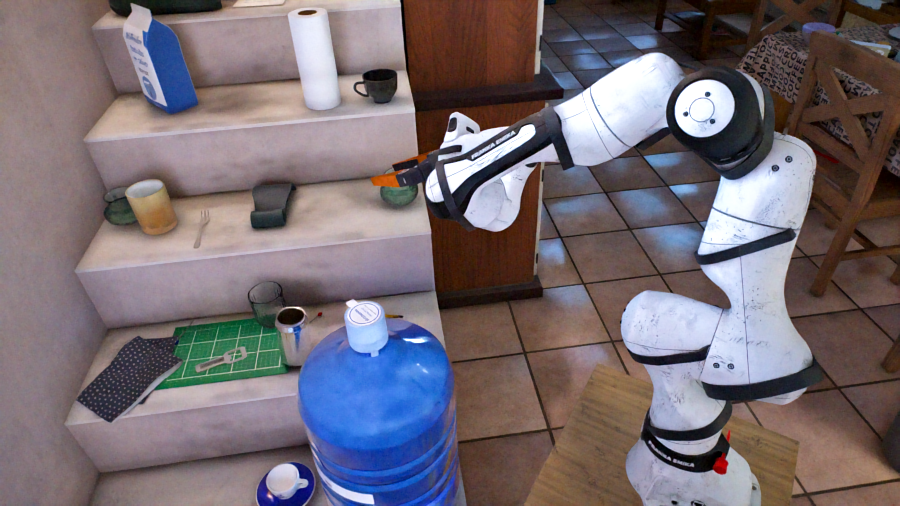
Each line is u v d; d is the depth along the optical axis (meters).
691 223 2.754
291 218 1.350
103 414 1.135
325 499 1.175
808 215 2.772
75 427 1.152
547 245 2.657
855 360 2.061
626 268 2.508
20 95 1.121
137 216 1.288
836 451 1.781
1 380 0.981
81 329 1.238
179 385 1.190
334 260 1.318
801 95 2.231
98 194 1.375
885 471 1.724
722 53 4.535
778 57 2.451
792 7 2.933
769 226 0.728
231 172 1.436
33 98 1.162
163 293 1.307
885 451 1.761
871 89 2.023
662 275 2.463
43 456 1.067
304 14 1.318
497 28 1.760
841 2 2.937
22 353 1.042
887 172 2.205
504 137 0.876
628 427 1.117
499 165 0.872
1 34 1.085
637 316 0.837
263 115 1.386
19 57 1.132
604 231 2.729
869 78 1.901
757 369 0.760
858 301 2.297
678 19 4.821
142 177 1.411
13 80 1.105
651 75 0.781
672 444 0.912
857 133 2.007
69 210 1.245
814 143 2.405
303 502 1.152
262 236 1.297
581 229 2.747
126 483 1.218
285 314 1.202
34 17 1.197
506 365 2.100
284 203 1.352
